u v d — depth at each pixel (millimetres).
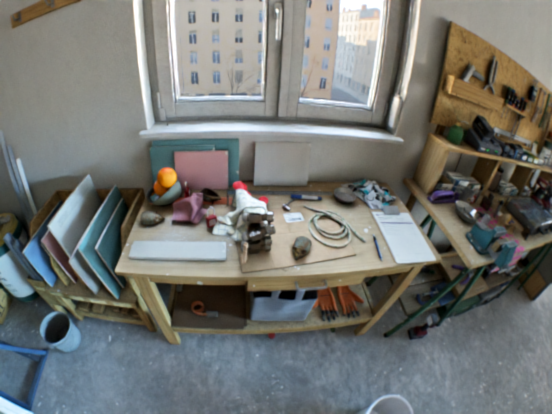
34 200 1288
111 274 1035
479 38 604
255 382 1086
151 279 848
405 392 896
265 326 1110
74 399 898
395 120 985
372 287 1534
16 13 610
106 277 989
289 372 1121
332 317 1117
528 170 878
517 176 991
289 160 1097
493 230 597
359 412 817
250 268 767
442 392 813
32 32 700
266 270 765
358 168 1150
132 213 1078
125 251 823
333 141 1066
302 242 800
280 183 1143
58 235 872
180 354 1216
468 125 895
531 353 673
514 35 533
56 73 841
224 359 1199
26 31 690
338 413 892
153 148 1061
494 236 589
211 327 1101
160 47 888
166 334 1164
